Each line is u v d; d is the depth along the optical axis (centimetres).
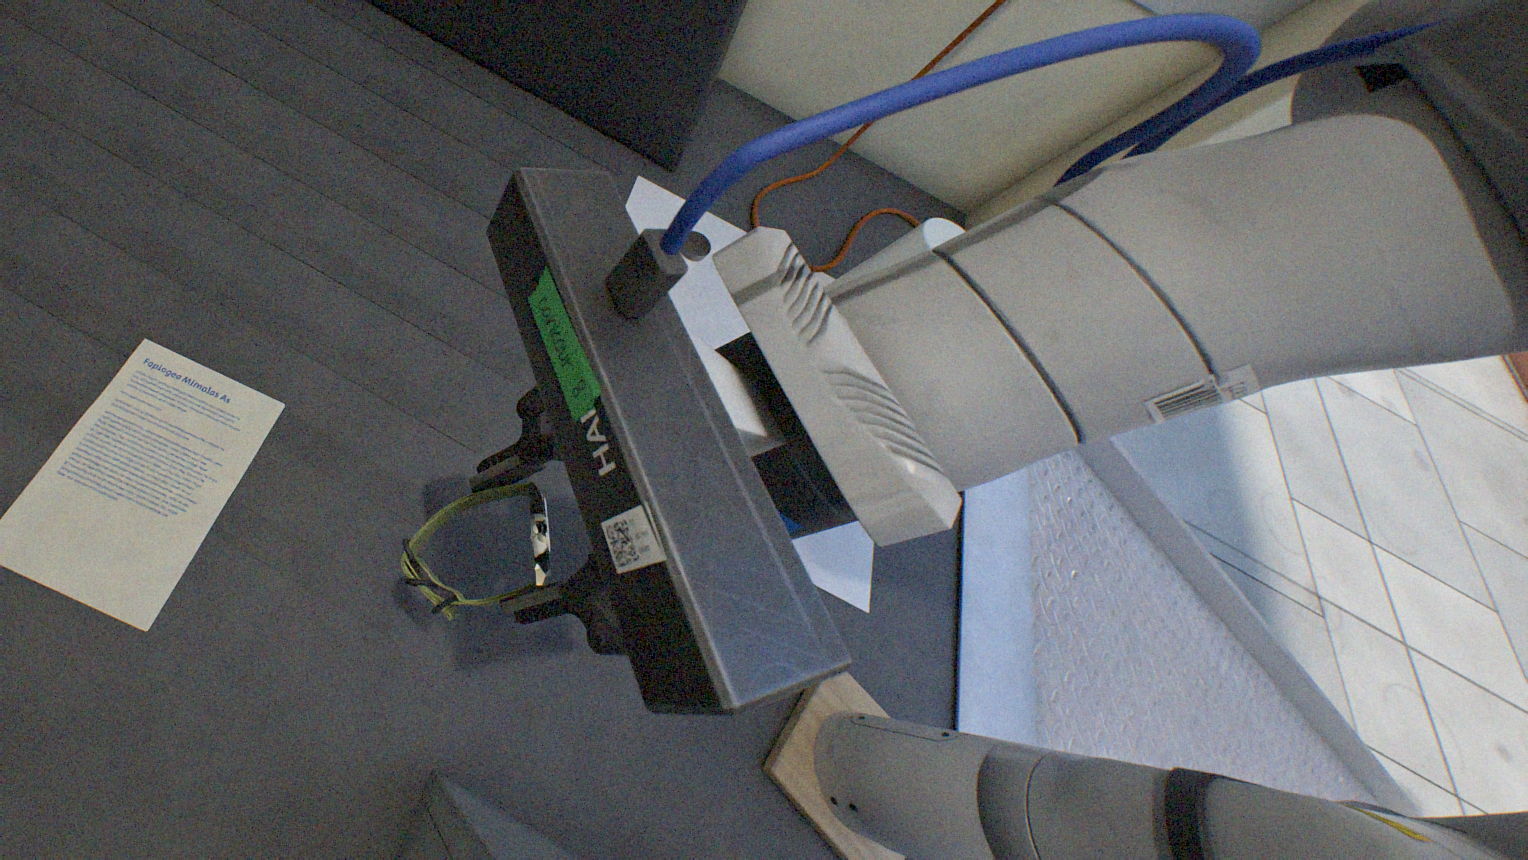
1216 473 162.8
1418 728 139.9
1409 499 177.0
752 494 11.1
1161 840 29.1
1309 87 15.3
